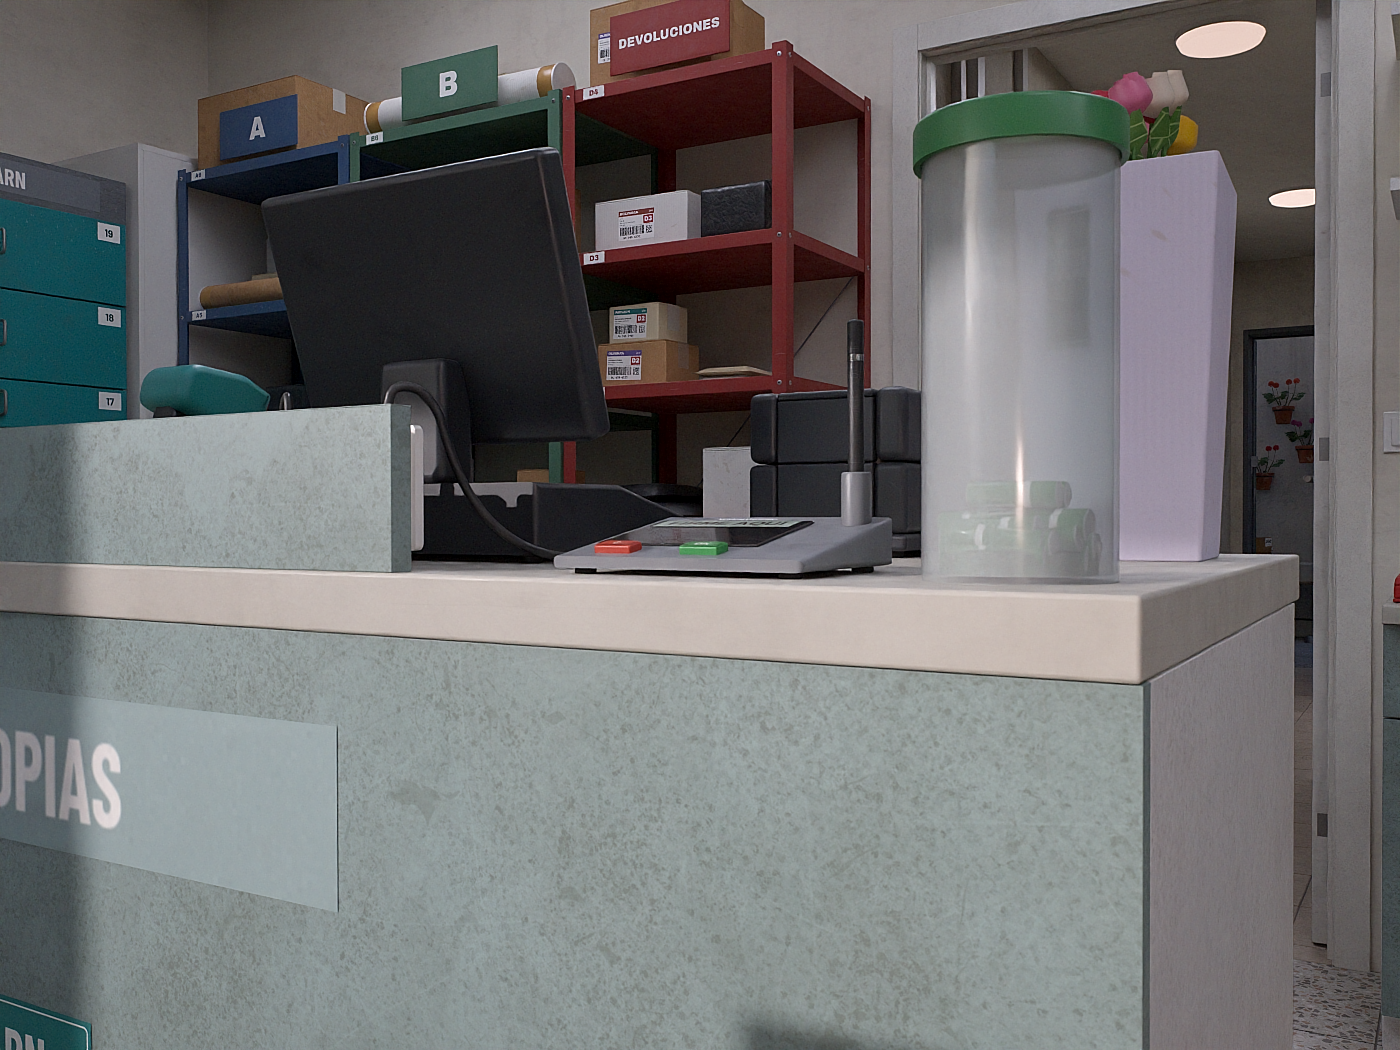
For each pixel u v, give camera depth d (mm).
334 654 819
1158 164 942
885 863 626
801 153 3242
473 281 983
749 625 659
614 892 709
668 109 3083
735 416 3349
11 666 1002
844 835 637
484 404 1017
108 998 944
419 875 784
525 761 741
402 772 790
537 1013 738
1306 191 6065
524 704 740
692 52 2861
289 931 844
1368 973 2592
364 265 1032
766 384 2781
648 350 3016
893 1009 625
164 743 907
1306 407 9674
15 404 3405
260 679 855
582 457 3604
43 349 3471
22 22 3830
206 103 3753
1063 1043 583
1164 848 604
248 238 4025
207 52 4396
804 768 648
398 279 1019
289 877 842
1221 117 5019
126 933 932
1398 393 2567
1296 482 9715
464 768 764
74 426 954
